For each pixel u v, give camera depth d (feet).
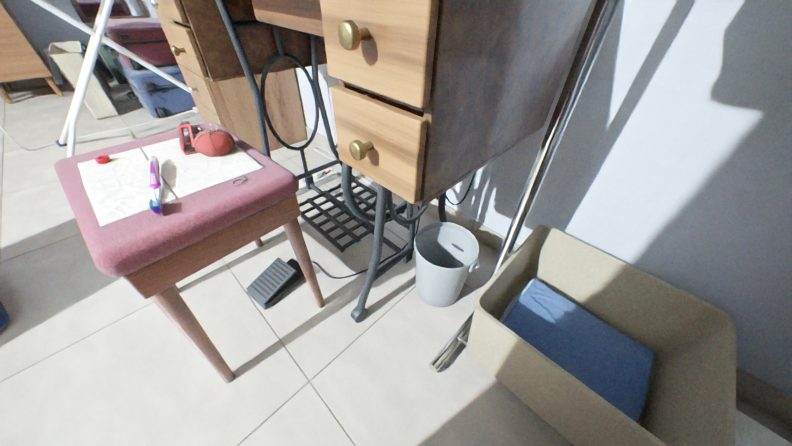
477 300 1.747
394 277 2.899
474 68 0.995
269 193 1.615
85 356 2.204
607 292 2.185
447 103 0.975
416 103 0.897
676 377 1.812
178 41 2.421
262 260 3.005
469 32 0.881
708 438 1.331
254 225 1.672
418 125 0.935
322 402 2.026
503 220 2.997
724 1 1.419
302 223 3.476
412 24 0.781
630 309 2.117
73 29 6.955
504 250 2.008
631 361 1.895
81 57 5.020
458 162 1.250
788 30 1.331
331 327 2.461
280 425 1.914
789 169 1.515
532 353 1.548
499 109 1.301
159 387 2.060
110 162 1.714
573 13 1.403
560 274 2.402
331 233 3.360
